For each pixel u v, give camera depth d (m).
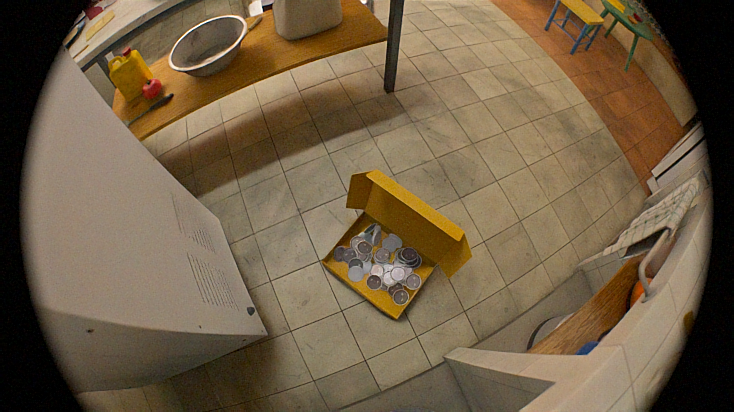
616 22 1.616
